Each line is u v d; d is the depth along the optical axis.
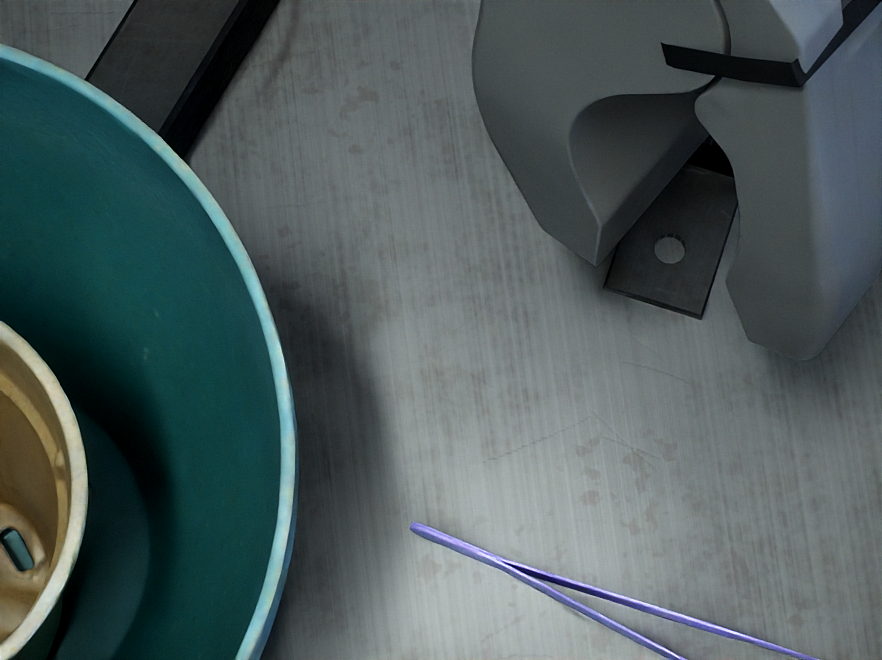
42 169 0.464
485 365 0.521
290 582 0.511
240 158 0.537
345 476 0.516
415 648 0.506
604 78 0.379
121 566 0.509
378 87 0.540
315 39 0.544
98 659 0.504
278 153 0.537
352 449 0.518
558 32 0.378
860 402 0.515
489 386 0.520
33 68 0.417
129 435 0.511
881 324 0.519
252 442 0.458
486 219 0.530
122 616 0.506
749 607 0.504
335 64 0.542
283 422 0.396
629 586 0.507
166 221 0.448
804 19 0.339
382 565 0.511
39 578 0.504
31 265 0.495
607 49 0.372
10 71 0.425
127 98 0.515
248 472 0.463
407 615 0.508
